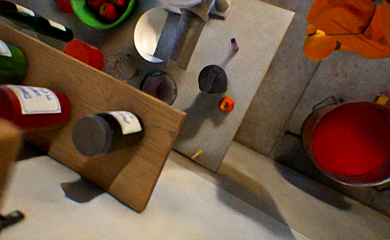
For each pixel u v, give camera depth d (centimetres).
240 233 56.6
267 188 96.4
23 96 40.7
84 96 48.9
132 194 47.4
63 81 50.3
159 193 58.1
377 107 93.4
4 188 14.5
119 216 44.7
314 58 52.4
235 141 163.2
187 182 70.4
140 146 45.8
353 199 144.7
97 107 48.2
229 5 78.9
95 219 41.6
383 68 134.1
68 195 44.6
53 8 103.2
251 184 92.8
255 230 60.9
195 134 88.1
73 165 51.5
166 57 72.9
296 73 147.6
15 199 39.0
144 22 85.0
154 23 86.8
